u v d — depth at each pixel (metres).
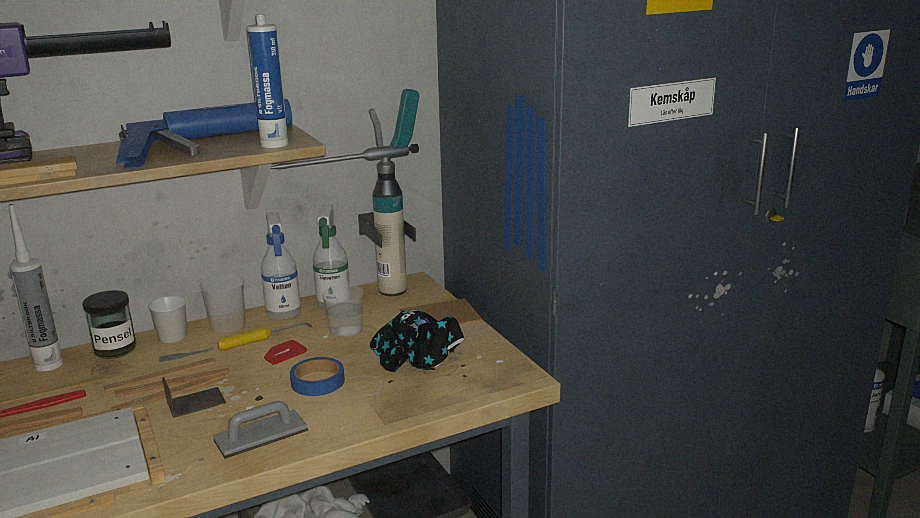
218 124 1.562
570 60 1.397
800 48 1.635
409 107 1.733
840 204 1.851
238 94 1.649
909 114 1.859
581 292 1.580
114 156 1.466
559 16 1.372
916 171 2.572
